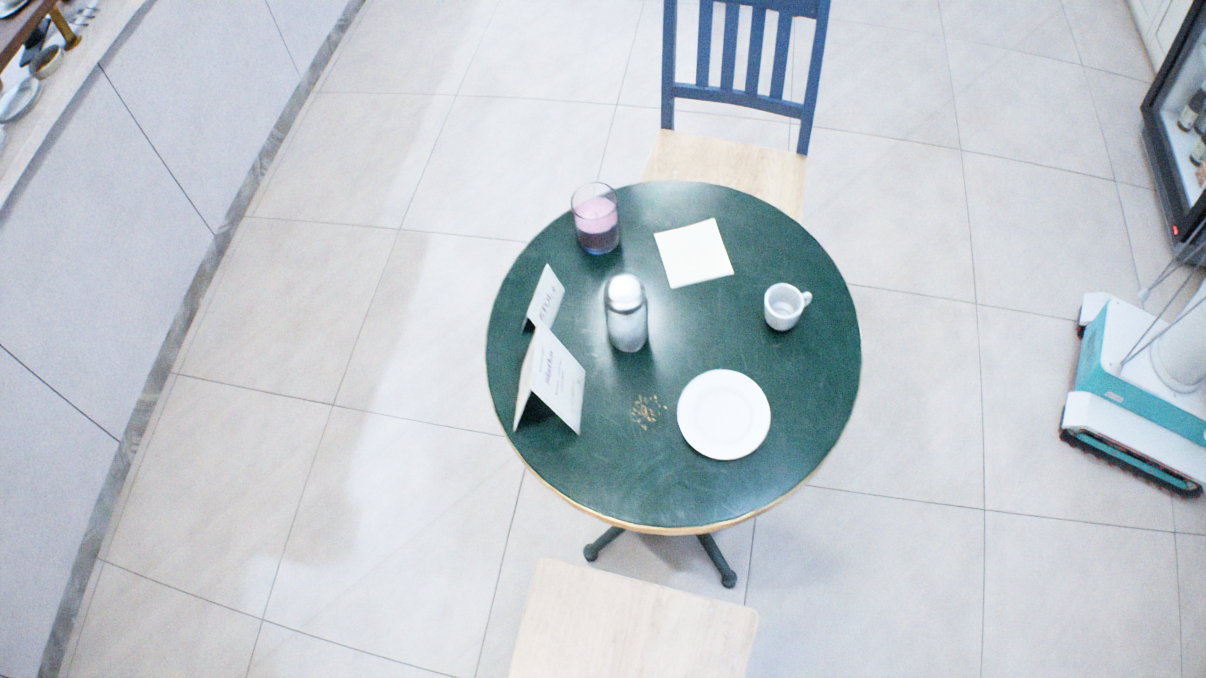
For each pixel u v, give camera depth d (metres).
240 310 2.258
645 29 2.711
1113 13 2.650
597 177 2.370
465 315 2.165
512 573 1.799
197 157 2.145
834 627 1.665
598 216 1.258
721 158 1.760
